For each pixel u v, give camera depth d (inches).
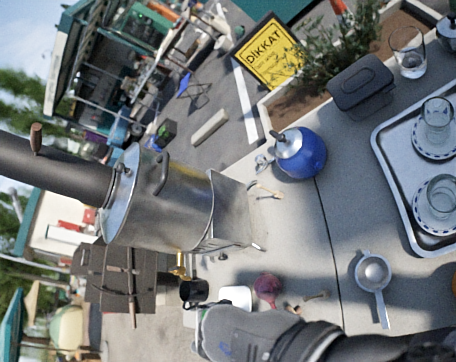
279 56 48.63
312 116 22.06
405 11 22.24
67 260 132.31
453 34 7.55
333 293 14.75
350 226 15.54
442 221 9.04
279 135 18.51
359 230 14.76
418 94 12.15
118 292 33.56
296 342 3.89
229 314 5.96
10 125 519.38
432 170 10.54
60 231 140.04
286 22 67.25
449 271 7.89
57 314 222.49
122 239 16.70
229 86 96.19
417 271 9.87
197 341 6.77
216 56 120.95
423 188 10.60
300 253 18.80
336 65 32.77
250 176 28.02
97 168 17.01
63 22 178.63
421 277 9.47
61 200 313.90
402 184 12.47
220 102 98.65
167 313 81.38
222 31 115.57
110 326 135.10
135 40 230.21
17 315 121.75
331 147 19.17
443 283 7.98
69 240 141.74
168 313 80.80
